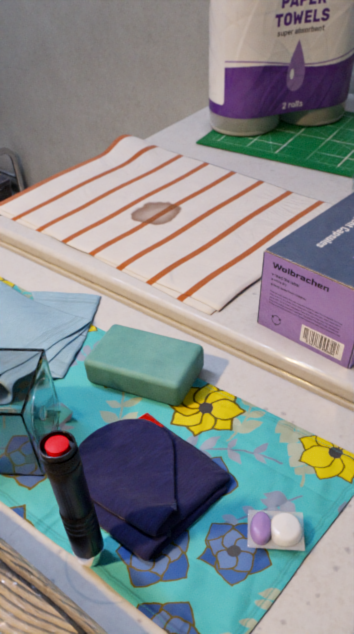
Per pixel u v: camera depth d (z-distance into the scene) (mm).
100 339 593
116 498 437
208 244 701
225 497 458
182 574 416
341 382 542
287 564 418
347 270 507
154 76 1273
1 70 1566
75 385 550
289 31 796
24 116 1623
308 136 886
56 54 1410
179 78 1237
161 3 1156
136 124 1389
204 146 888
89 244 711
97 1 1246
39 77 1493
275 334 589
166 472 464
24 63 1496
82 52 1356
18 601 353
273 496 457
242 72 824
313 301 531
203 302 624
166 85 1268
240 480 469
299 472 471
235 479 469
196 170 831
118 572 420
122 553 430
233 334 596
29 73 1507
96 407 530
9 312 603
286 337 584
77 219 752
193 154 872
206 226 728
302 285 529
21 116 1631
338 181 796
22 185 1788
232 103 858
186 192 789
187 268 667
